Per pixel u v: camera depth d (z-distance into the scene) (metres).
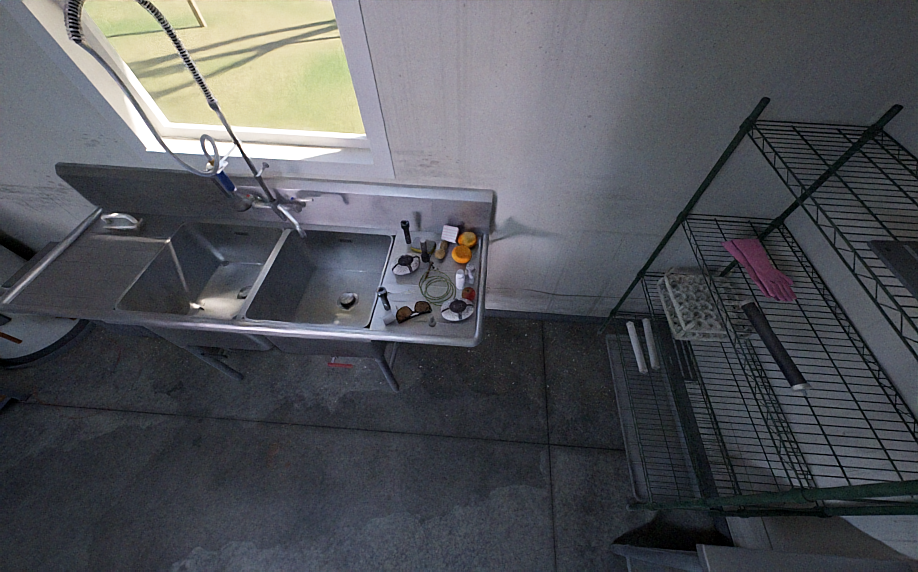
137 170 1.526
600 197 1.500
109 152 1.483
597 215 1.587
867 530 1.078
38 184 1.671
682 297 1.582
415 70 1.124
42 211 1.834
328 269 1.925
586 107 1.184
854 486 0.735
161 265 1.580
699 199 1.472
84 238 1.608
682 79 1.091
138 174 1.529
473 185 1.494
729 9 0.939
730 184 1.399
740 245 1.323
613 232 1.669
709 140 1.251
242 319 1.368
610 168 1.376
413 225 1.655
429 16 1.000
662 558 1.215
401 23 1.019
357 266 1.892
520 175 1.434
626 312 2.130
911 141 1.034
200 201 1.621
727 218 1.548
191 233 1.725
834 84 1.073
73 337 2.221
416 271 1.538
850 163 1.204
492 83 1.141
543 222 1.647
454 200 1.507
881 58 1.008
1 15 1.075
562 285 2.064
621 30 0.996
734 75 1.071
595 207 1.548
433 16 0.999
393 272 1.531
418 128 1.292
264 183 1.460
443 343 1.319
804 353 1.325
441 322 1.383
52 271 1.490
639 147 1.293
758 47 1.007
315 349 1.572
